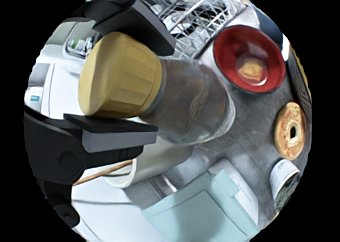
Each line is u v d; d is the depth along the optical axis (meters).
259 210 0.152
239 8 0.169
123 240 0.109
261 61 0.162
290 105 0.127
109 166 0.164
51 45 0.324
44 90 0.190
